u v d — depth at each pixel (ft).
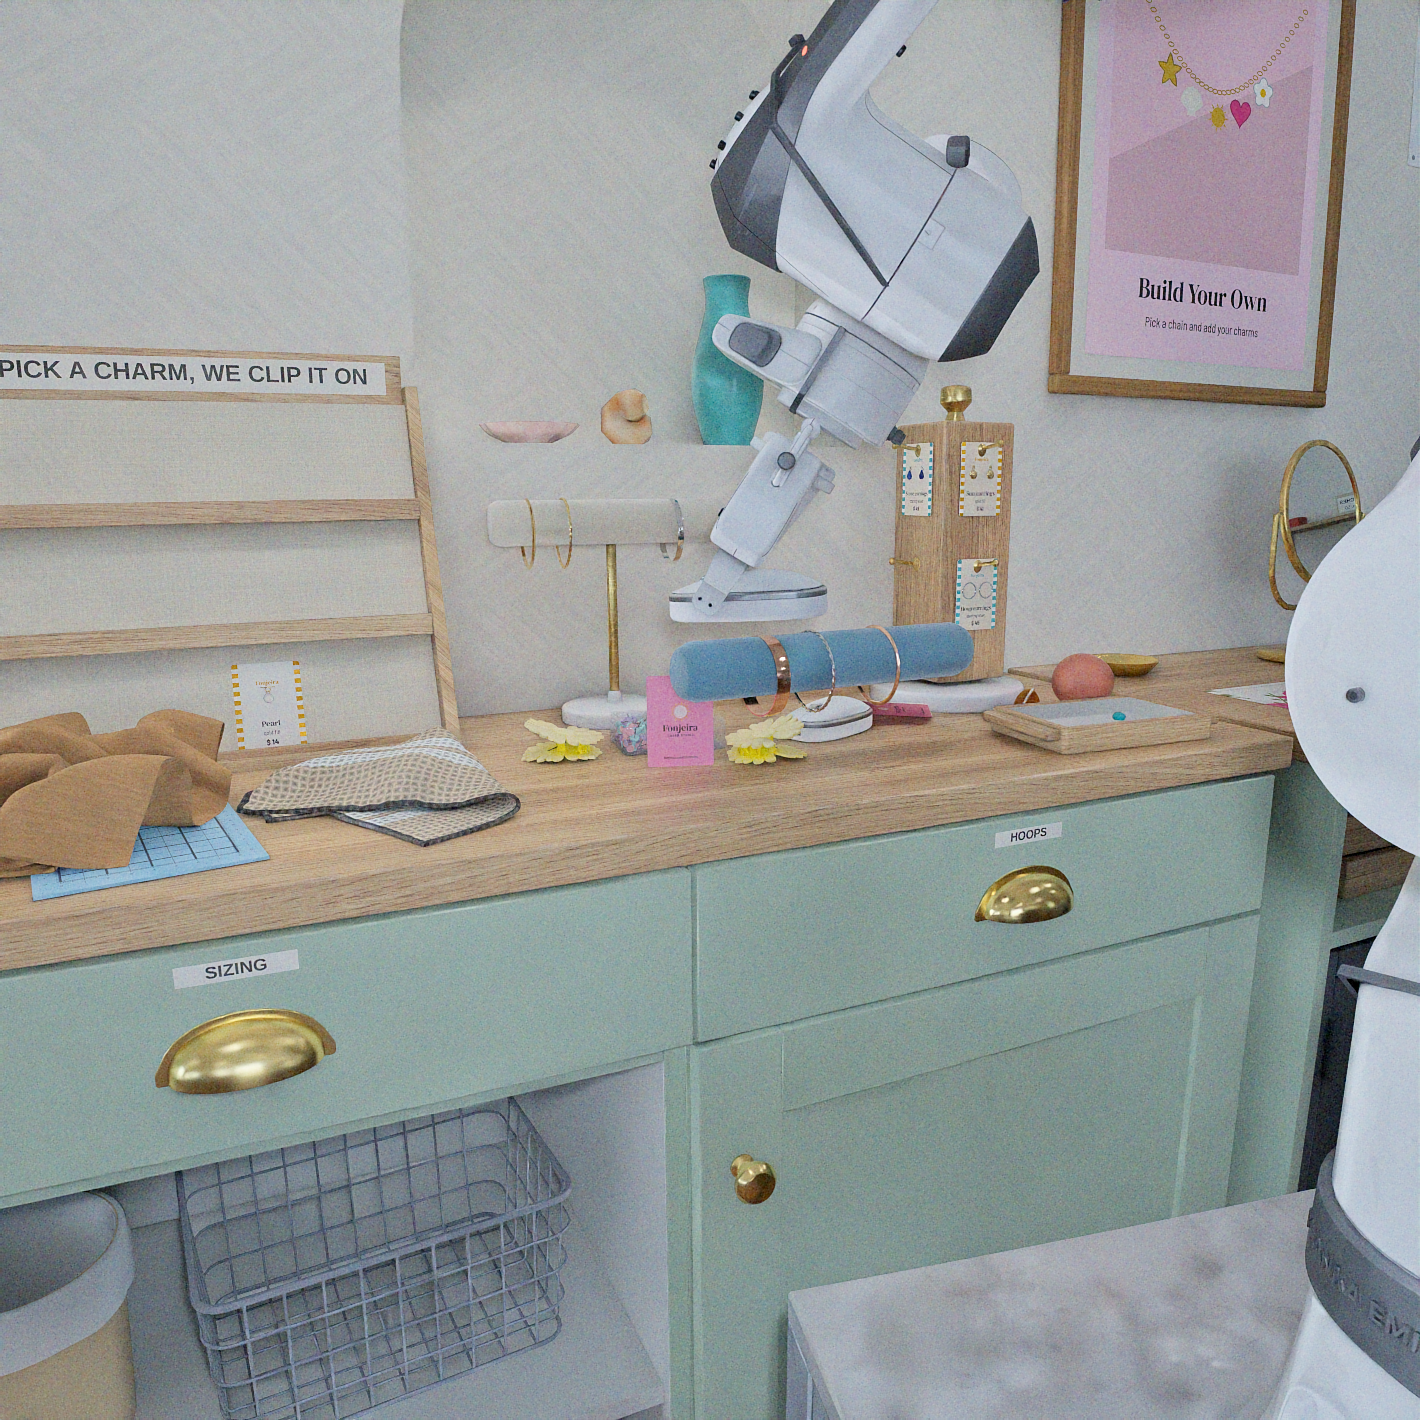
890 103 3.906
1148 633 4.925
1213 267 4.639
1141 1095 3.299
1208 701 3.827
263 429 3.136
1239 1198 3.706
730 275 3.906
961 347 1.894
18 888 2.041
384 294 3.312
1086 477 4.606
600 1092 3.126
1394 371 5.327
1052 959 3.035
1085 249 4.338
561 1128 3.608
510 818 2.488
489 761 3.025
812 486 2.542
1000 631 3.775
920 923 2.764
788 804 2.588
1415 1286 1.027
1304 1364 1.145
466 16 3.672
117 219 2.978
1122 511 4.726
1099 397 4.558
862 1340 1.557
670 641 3.932
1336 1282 1.116
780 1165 2.719
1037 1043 3.062
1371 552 0.809
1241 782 3.188
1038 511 4.530
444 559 3.539
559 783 2.789
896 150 1.766
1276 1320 1.575
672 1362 2.774
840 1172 2.841
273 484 3.121
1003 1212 3.136
